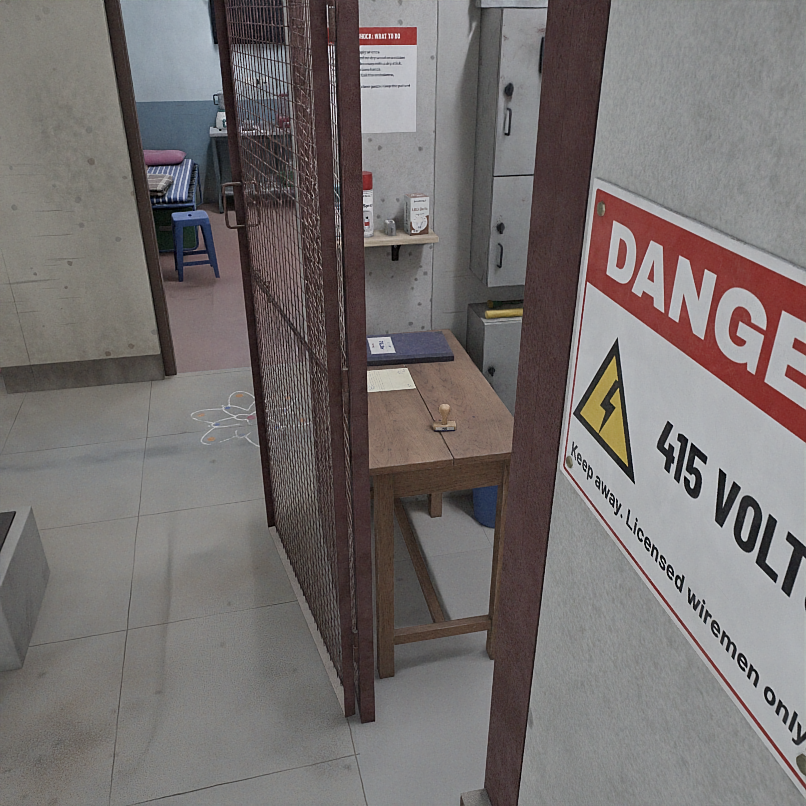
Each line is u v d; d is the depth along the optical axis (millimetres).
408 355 2422
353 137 1378
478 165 2433
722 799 351
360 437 1678
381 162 2411
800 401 270
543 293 505
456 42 2294
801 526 275
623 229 382
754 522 302
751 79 283
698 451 336
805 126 259
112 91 3386
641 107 360
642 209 362
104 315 3842
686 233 328
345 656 1989
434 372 2355
